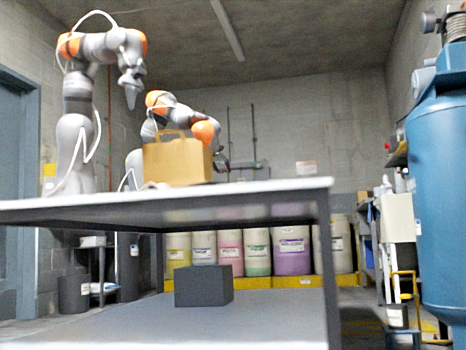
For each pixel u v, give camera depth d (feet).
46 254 13.507
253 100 21.529
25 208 4.868
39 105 13.648
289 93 21.226
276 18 15.681
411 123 7.103
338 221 18.126
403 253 12.136
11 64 12.580
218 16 14.800
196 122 8.605
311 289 9.752
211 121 8.378
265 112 21.336
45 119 13.965
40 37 14.025
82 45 6.586
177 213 6.673
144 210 4.597
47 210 4.813
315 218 9.965
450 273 6.383
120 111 19.404
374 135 20.197
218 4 14.071
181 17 15.297
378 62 20.028
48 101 14.191
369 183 19.967
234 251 19.148
